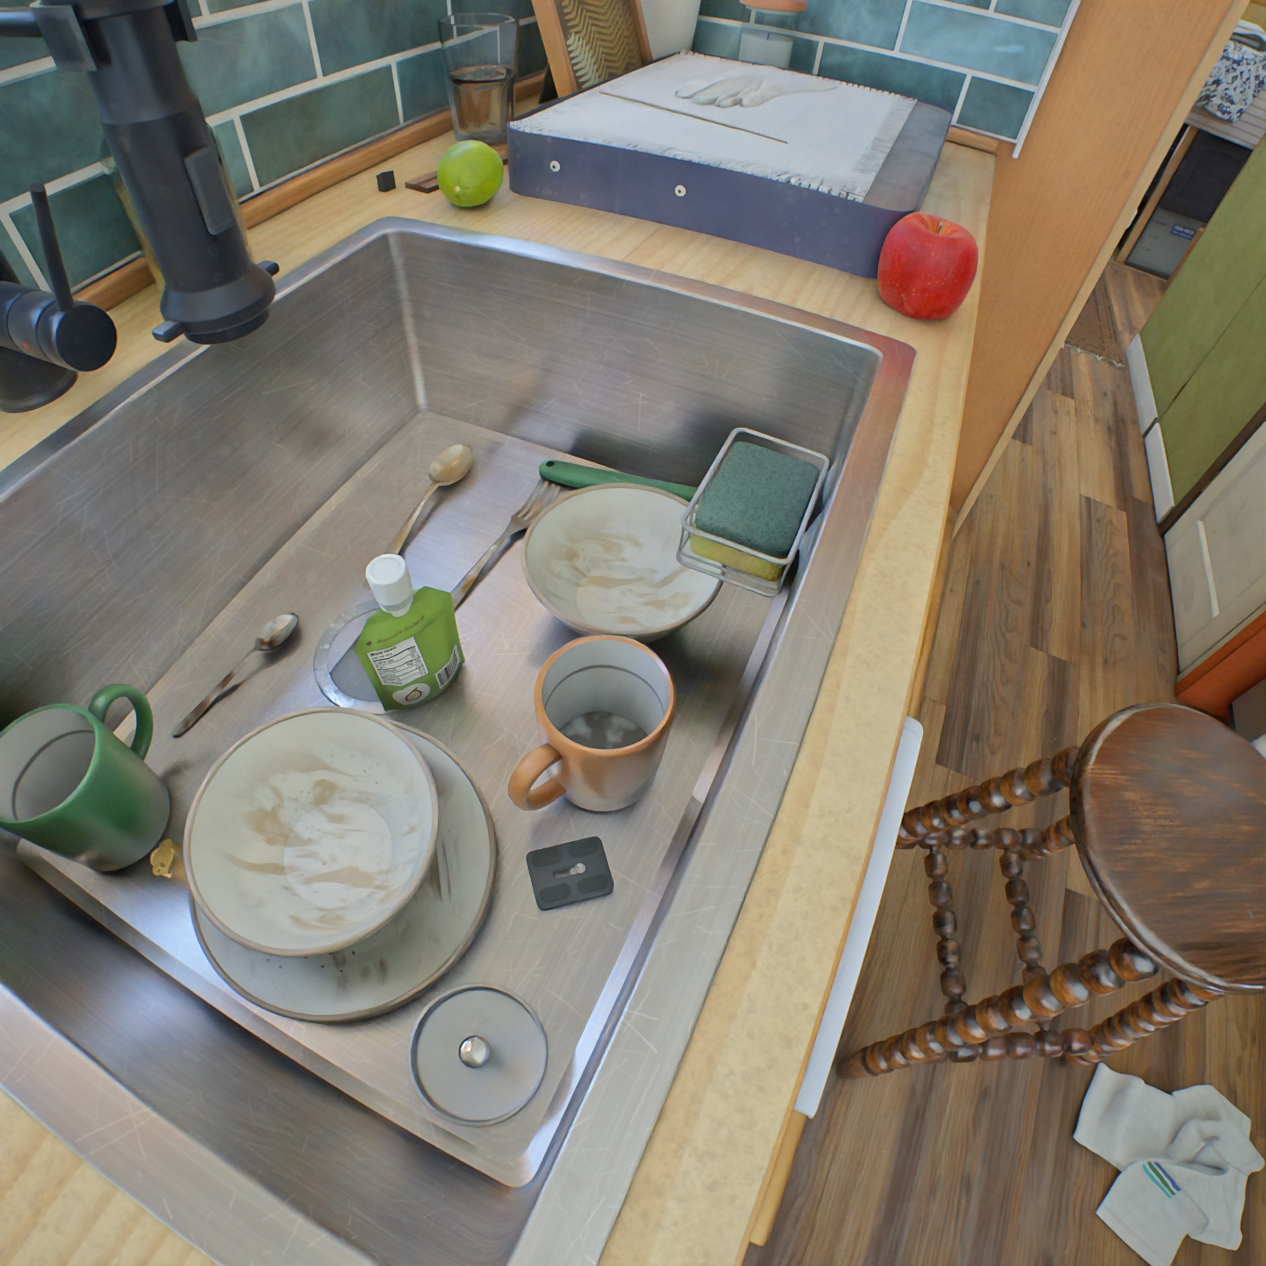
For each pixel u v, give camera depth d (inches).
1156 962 20.54
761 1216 10.32
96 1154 6.77
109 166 16.53
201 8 16.67
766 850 9.78
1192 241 104.39
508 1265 6.58
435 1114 13.58
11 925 10.37
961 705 53.73
